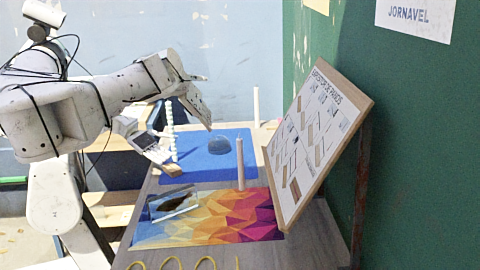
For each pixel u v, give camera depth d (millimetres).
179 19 2202
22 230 2484
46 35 1090
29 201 1161
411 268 733
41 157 723
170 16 2193
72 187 1188
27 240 2397
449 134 576
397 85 745
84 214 1315
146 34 2224
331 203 1327
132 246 1092
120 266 1021
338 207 1238
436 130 612
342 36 1082
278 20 2233
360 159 831
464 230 553
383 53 803
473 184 525
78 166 1388
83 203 1355
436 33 594
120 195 2490
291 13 1903
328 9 1210
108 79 791
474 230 529
